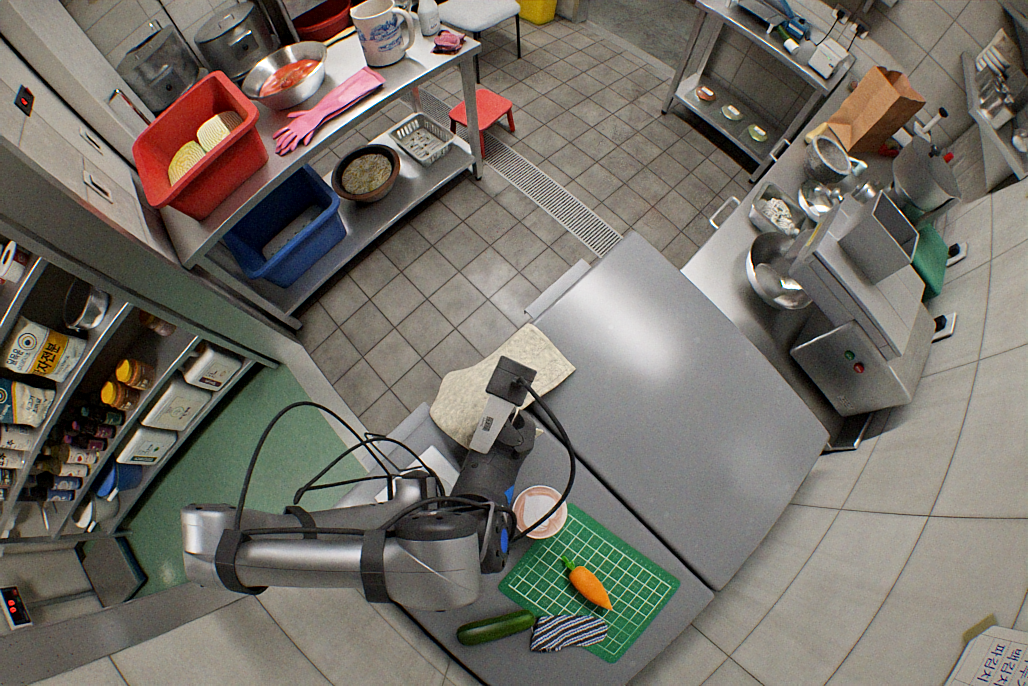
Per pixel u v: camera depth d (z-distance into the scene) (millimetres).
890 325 578
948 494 389
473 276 1868
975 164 746
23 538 799
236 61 1752
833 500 691
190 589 316
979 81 527
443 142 1837
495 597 676
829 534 623
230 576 234
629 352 792
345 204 1758
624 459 740
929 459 484
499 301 1835
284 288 1645
